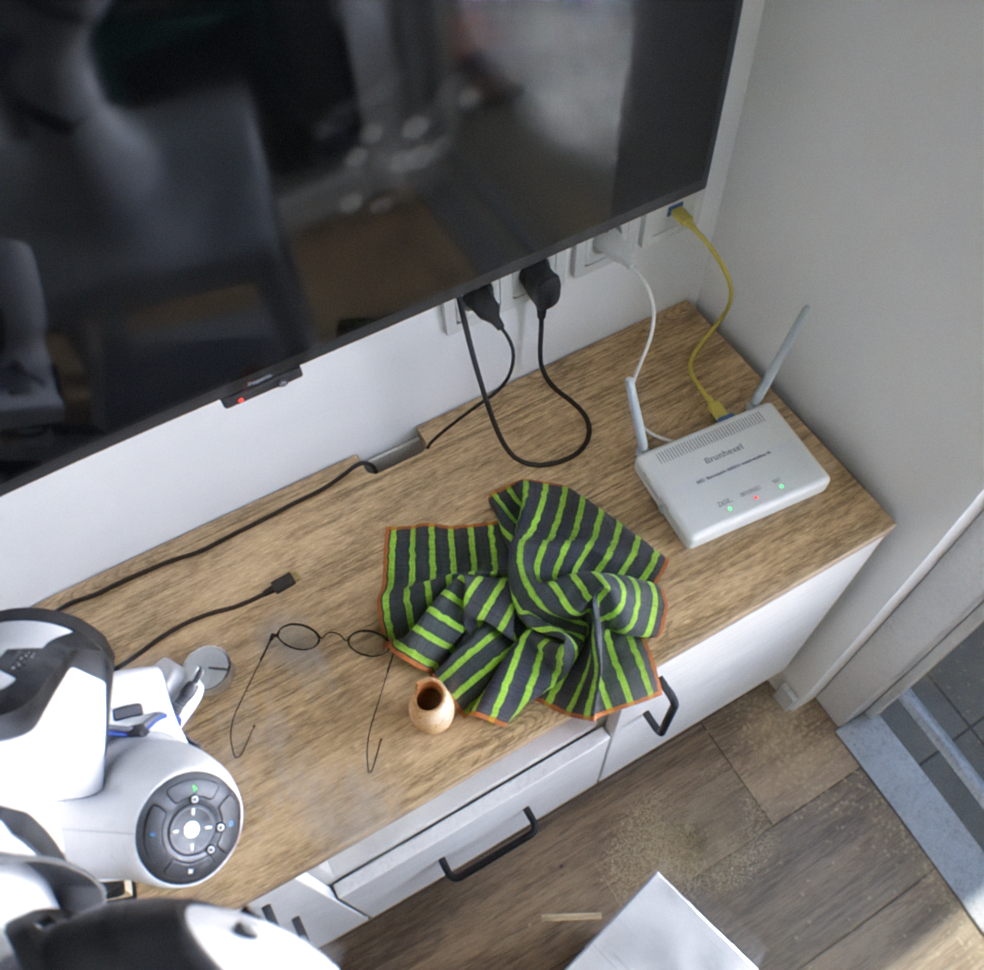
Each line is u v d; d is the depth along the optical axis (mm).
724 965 718
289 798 838
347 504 1007
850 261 886
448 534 981
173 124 504
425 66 561
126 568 972
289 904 898
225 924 217
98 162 497
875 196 815
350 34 517
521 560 912
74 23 428
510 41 579
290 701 888
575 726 1083
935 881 1334
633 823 1402
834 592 1103
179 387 664
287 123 542
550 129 656
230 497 989
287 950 217
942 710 1480
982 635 1547
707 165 784
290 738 868
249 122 528
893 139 763
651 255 1047
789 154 895
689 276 1124
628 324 1137
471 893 1355
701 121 734
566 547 929
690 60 674
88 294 562
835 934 1303
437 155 621
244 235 590
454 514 996
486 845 1223
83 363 601
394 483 1021
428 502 1006
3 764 353
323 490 1014
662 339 1123
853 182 833
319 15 498
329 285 662
